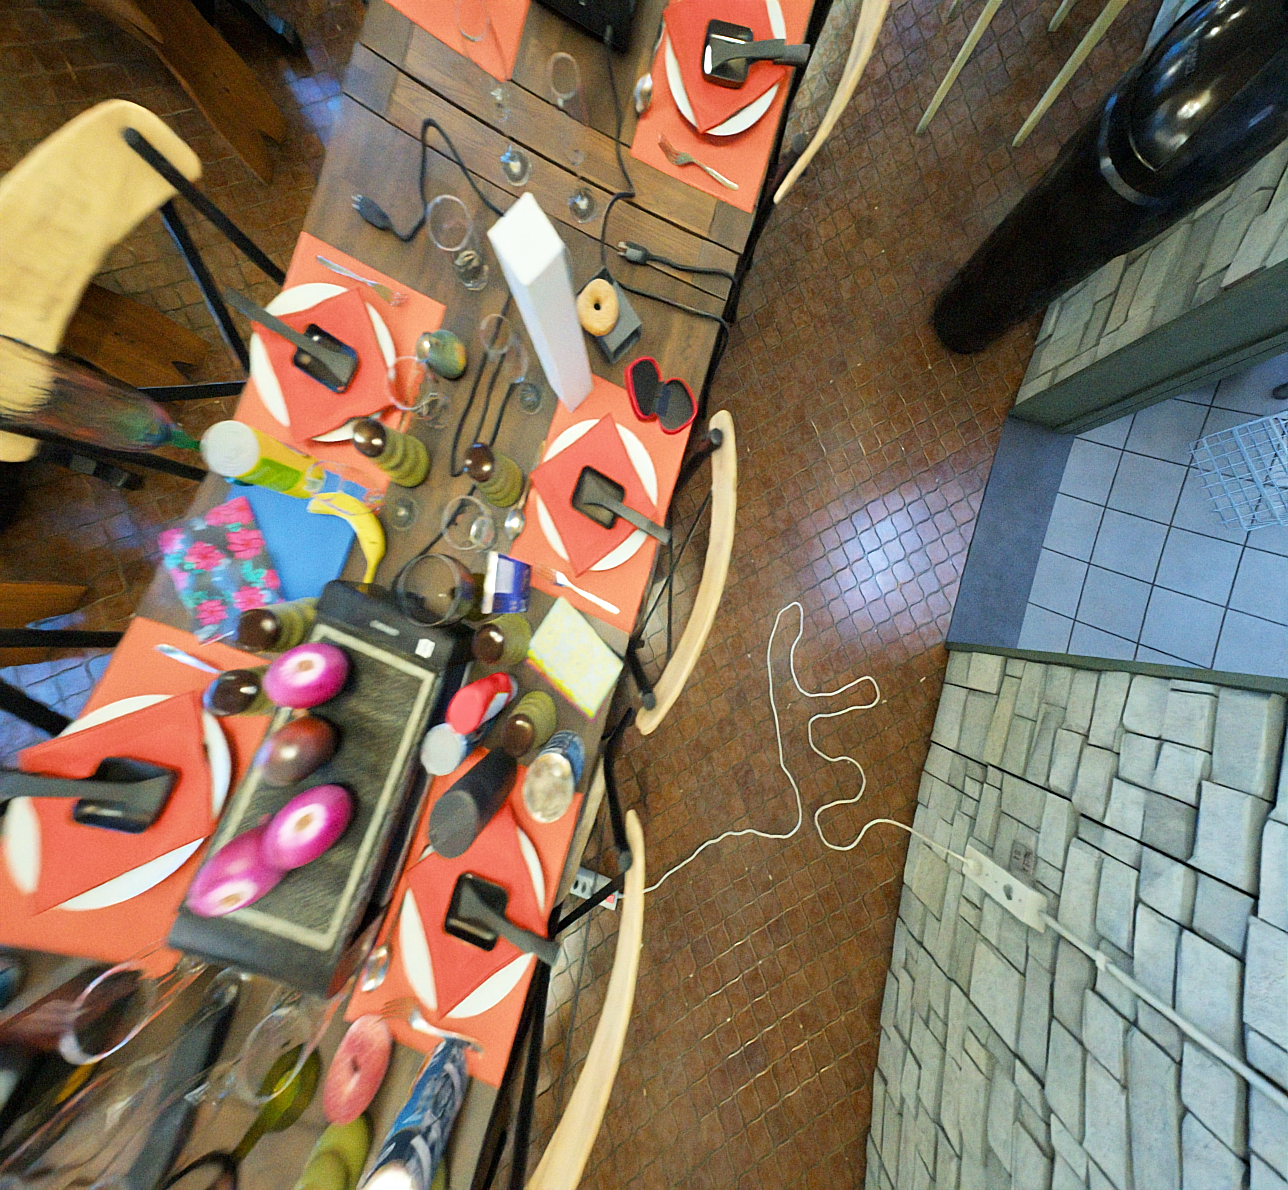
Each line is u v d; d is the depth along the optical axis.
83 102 1.588
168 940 0.543
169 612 0.680
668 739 1.407
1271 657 1.434
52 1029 0.586
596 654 0.660
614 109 0.756
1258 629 1.441
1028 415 1.478
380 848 0.546
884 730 1.411
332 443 0.704
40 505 1.478
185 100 1.596
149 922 0.643
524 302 0.494
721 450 0.632
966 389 1.514
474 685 0.526
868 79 1.616
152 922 0.643
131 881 0.628
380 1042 0.610
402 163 0.746
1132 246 1.132
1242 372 1.509
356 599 0.565
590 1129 0.535
